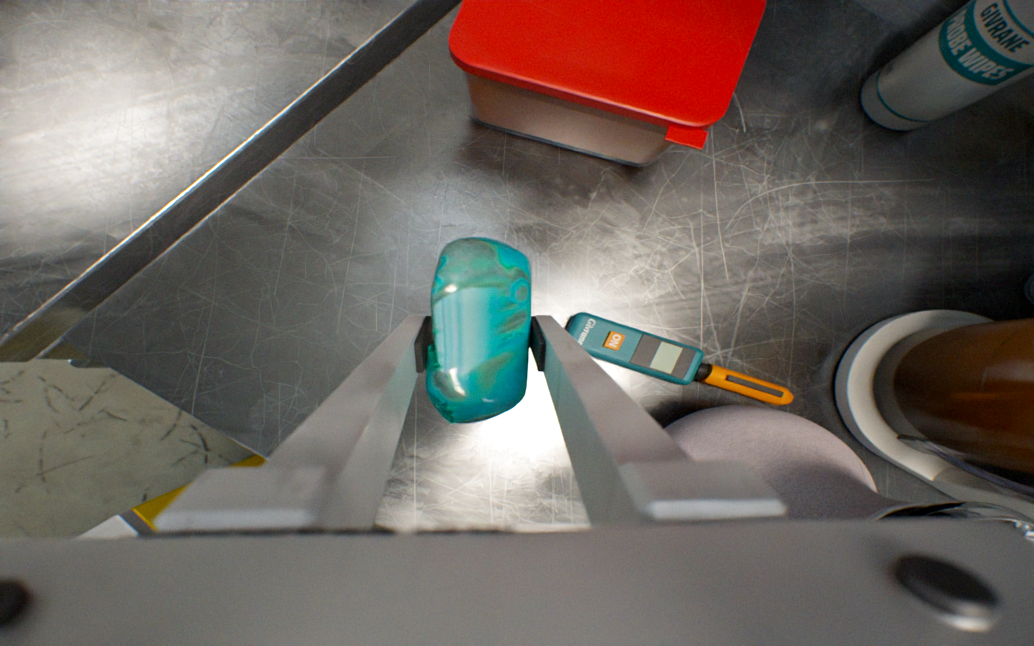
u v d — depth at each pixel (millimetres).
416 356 136
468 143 367
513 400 147
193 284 339
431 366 143
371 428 81
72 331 329
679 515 52
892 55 406
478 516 341
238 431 333
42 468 1109
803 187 388
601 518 74
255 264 344
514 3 287
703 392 364
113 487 1118
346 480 66
